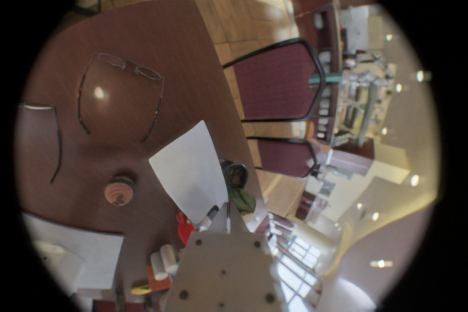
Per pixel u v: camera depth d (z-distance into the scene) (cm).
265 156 88.3
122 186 17.0
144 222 25.5
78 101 10.7
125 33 12.7
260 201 66.5
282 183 307.1
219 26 83.5
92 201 16.6
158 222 28.2
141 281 28.0
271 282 5.2
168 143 25.0
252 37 109.8
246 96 59.4
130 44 14.1
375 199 213.5
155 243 29.0
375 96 122.6
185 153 24.1
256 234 9.5
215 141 33.3
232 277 5.8
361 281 86.4
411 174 95.4
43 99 7.4
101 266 17.6
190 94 24.8
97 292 16.5
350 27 283.9
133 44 14.5
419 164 78.3
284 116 53.1
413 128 103.6
